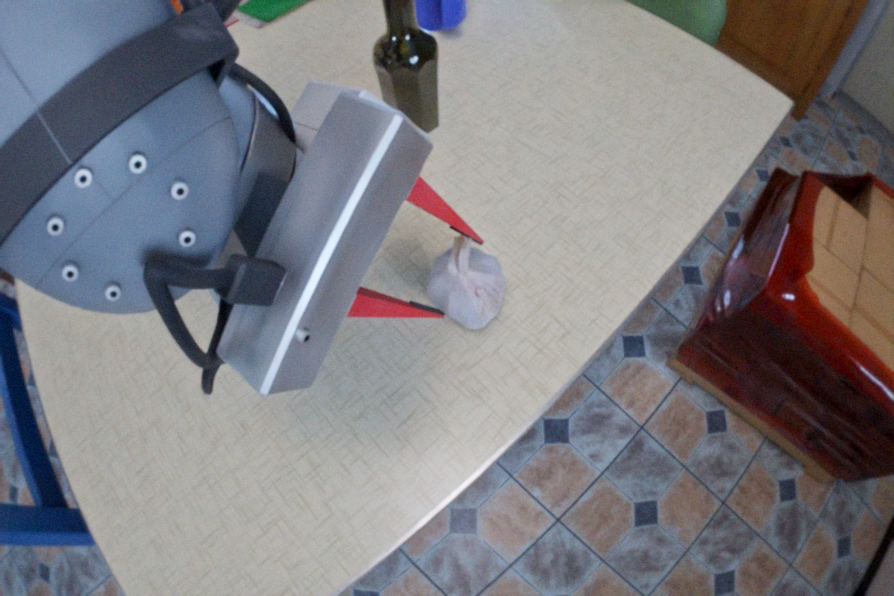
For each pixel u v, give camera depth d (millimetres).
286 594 247
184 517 269
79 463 282
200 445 295
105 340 335
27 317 347
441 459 293
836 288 663
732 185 397
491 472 977
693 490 929
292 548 263
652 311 1147
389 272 359
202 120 88
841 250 700
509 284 352
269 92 151
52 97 54
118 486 276
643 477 954
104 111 61
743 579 808
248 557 258
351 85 471
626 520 909
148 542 257
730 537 864
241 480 285
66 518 292
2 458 930
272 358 121
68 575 789
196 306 349
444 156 415
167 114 78
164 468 286
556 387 314
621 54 495
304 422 305
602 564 865
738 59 1571
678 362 1020
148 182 80
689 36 526
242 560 257
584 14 541
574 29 521
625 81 469
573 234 372
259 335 123
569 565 870
